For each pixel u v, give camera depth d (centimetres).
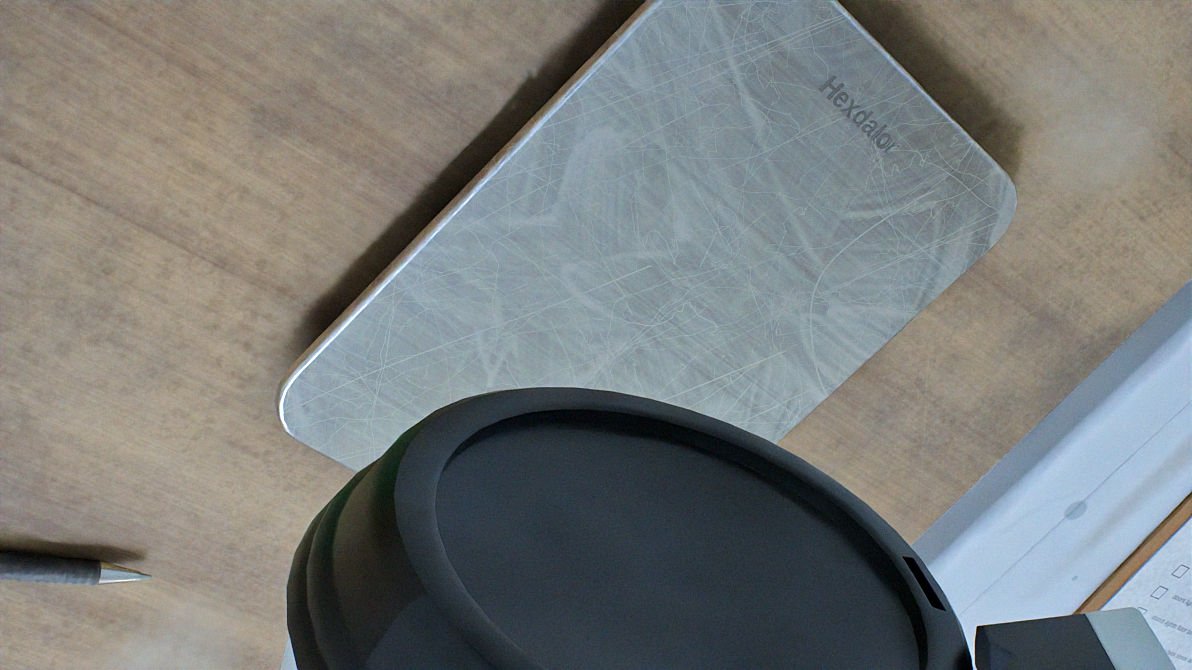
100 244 50.2
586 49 51.3
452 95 50.8
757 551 16.2
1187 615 87.2
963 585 80.8
